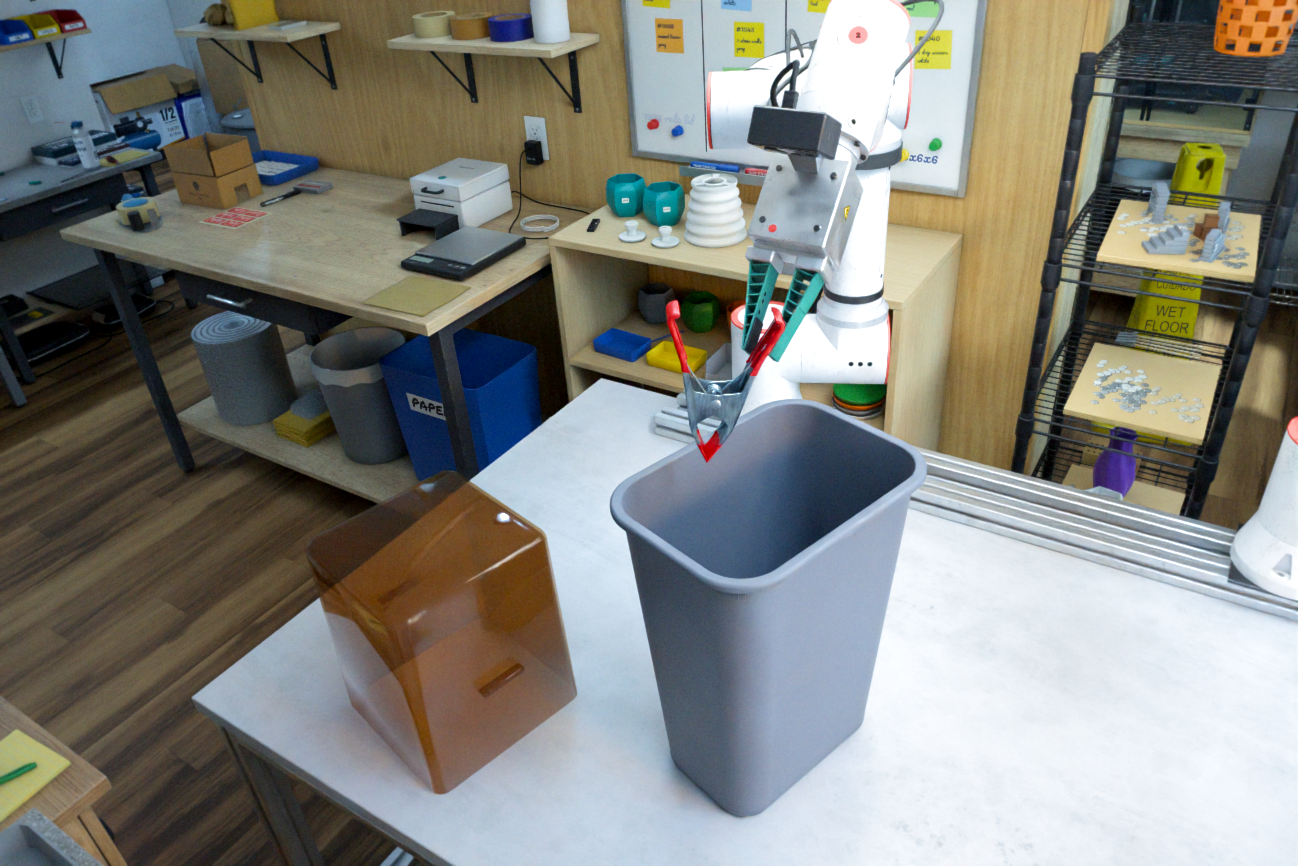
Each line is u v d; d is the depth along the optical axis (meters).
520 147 2.640
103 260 2.831
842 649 1.013
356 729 1.214
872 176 1.371
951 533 1.468
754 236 0.862
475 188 2.491
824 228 0.835
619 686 1.249
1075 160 1.518
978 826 1.042
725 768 1.018
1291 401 3.202
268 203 2.823
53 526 3.043
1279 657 1.214
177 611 2.659
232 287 2.481
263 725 1.229
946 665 1.243
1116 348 1.968
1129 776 1.082
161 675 2.451
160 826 2.062
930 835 1.037
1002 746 1.129
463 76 2.625
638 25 2.245
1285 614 1.267
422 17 2.426
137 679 2.444
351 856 1.975
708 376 2.217
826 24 0.877
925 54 1.926
